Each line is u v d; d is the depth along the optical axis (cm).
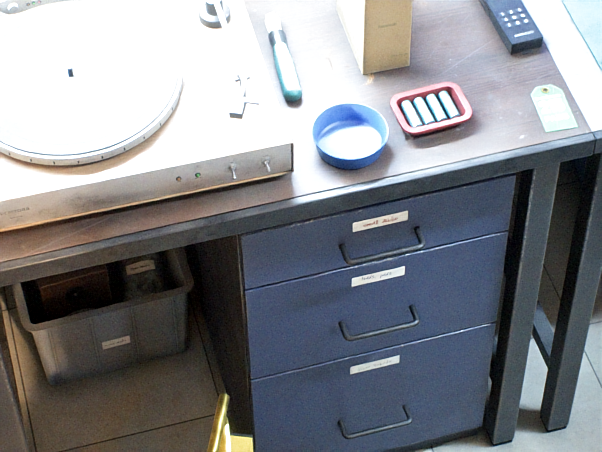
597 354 287.9
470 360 255.0
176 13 219.2
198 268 283.5
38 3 228.3
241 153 203.2
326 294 230.8
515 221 233.2
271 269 222.7
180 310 278.4
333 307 233.7
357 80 220.7
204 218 205.2
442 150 212.2
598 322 292.4
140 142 202.9
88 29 214.2
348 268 227.6
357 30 218.6
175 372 286.4
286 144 204.1
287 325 233.9
